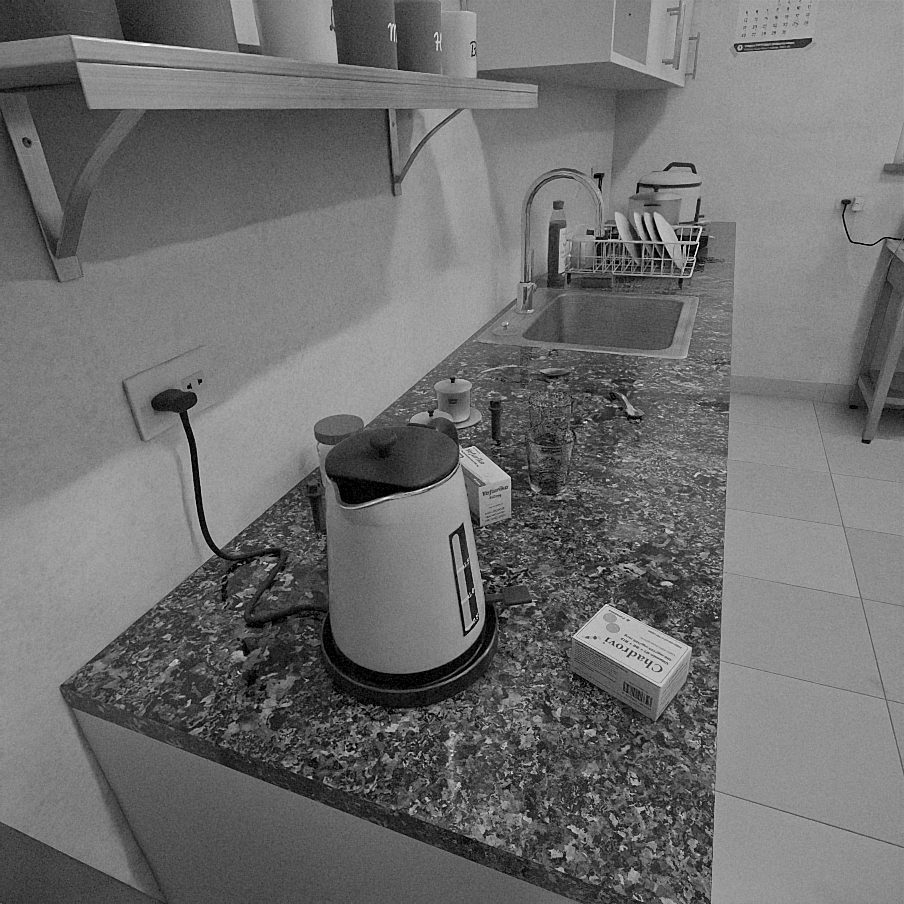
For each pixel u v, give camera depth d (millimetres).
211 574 756
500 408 1012
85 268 579
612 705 567
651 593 697
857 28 2492
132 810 694
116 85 344
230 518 815
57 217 542
